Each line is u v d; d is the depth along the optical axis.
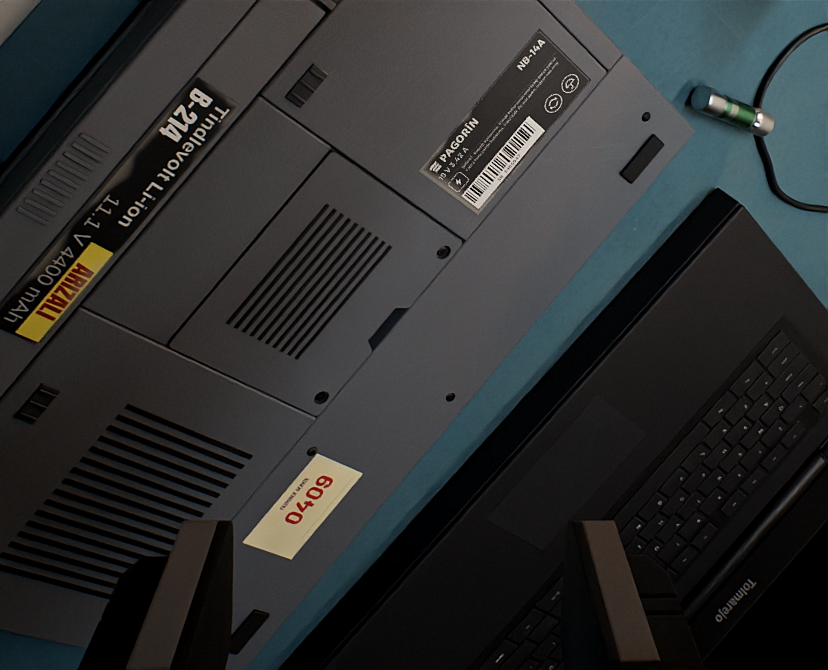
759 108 0.600
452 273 0.498
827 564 0.718
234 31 0.396
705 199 0.614
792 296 0.653
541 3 0.462
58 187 0.387
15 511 0.432
